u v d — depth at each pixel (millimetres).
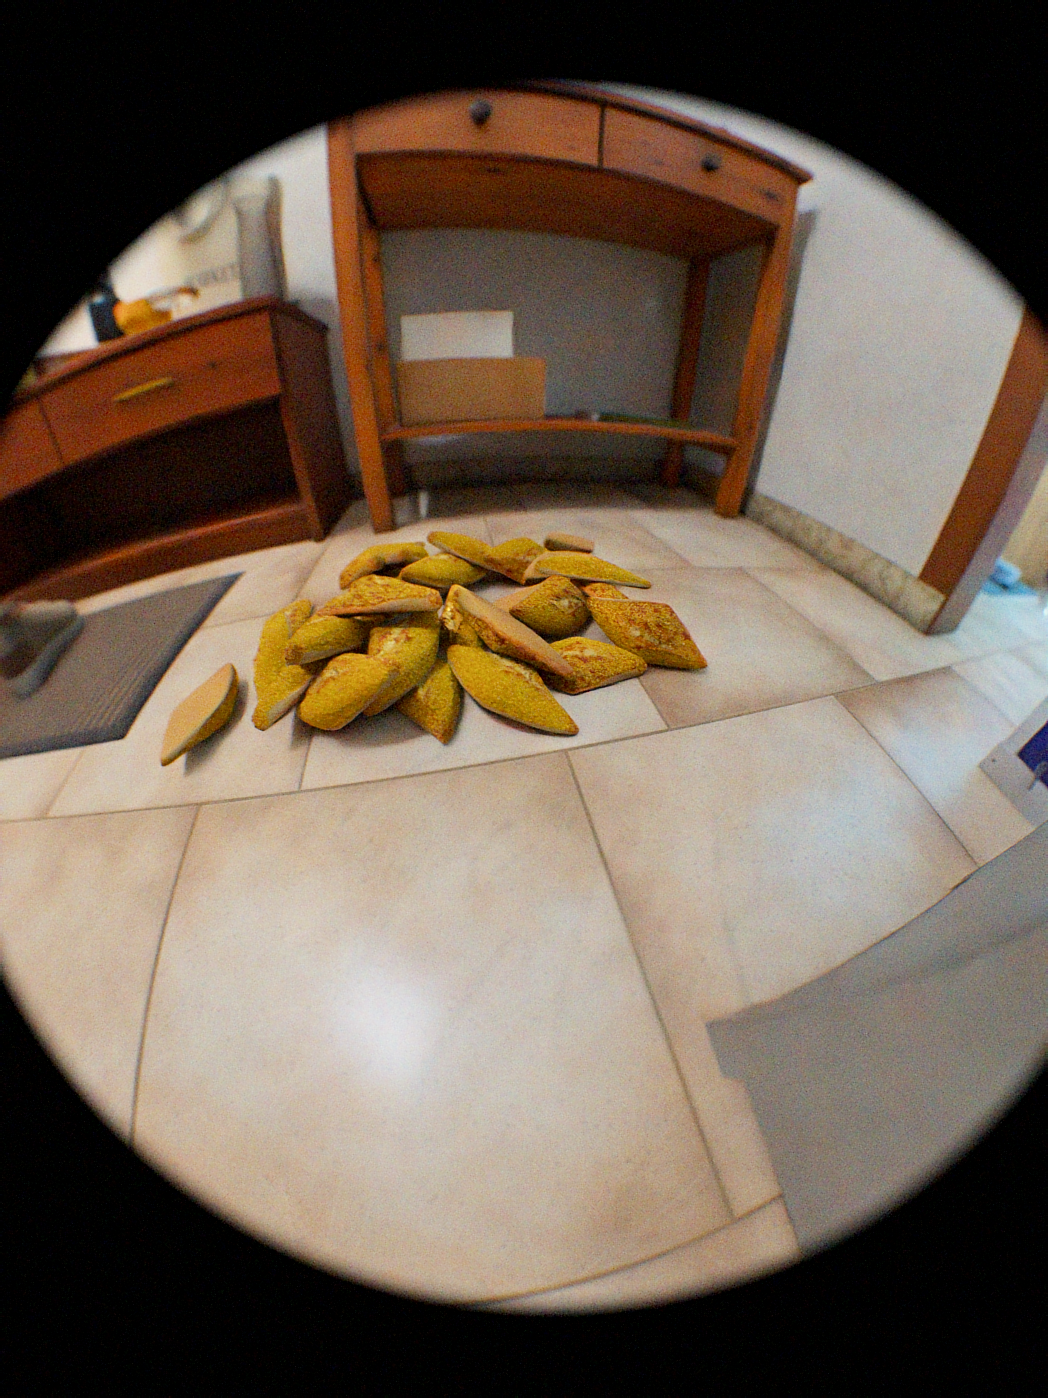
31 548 541
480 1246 86
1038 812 234
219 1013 151
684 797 288
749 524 866
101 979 140
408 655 319
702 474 1038
